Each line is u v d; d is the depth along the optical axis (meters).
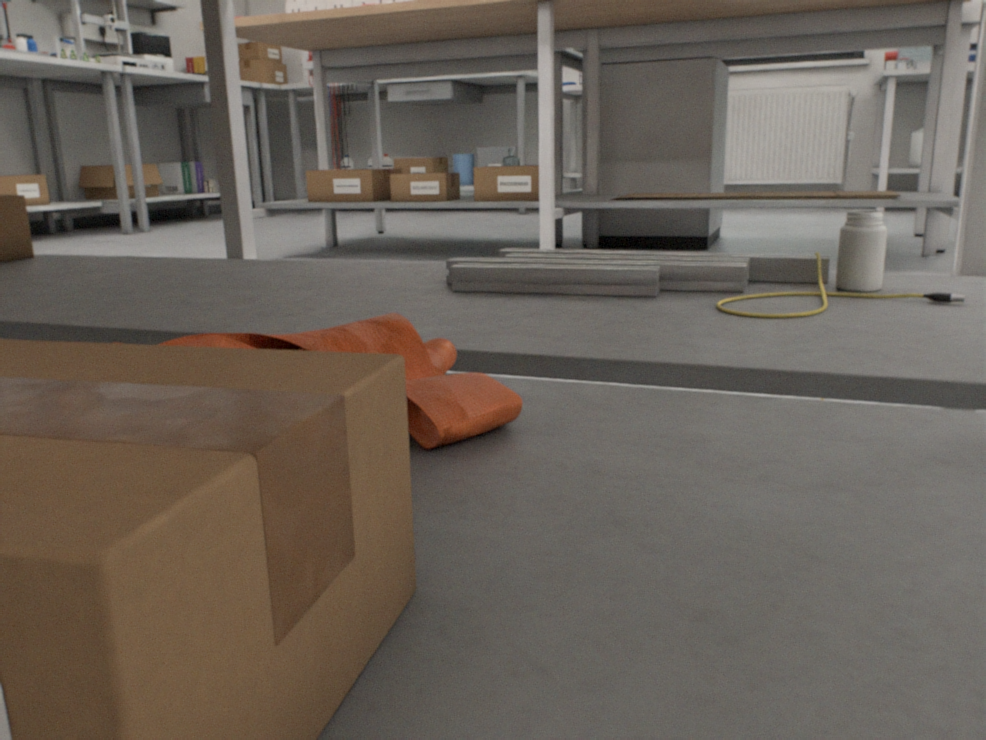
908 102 5.052
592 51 3.072
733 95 5.266
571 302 0.881
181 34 5.829
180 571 0.160
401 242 3.785
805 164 5.212
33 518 0.155
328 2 3.129
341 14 2.677
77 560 0.140
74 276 1.190
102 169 4.821
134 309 0.905
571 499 0.377
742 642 0.264
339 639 0.235
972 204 1.077
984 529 0.338
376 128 4.124
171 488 0.167
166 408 0.221
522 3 2.518
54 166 4.825
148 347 0.297
